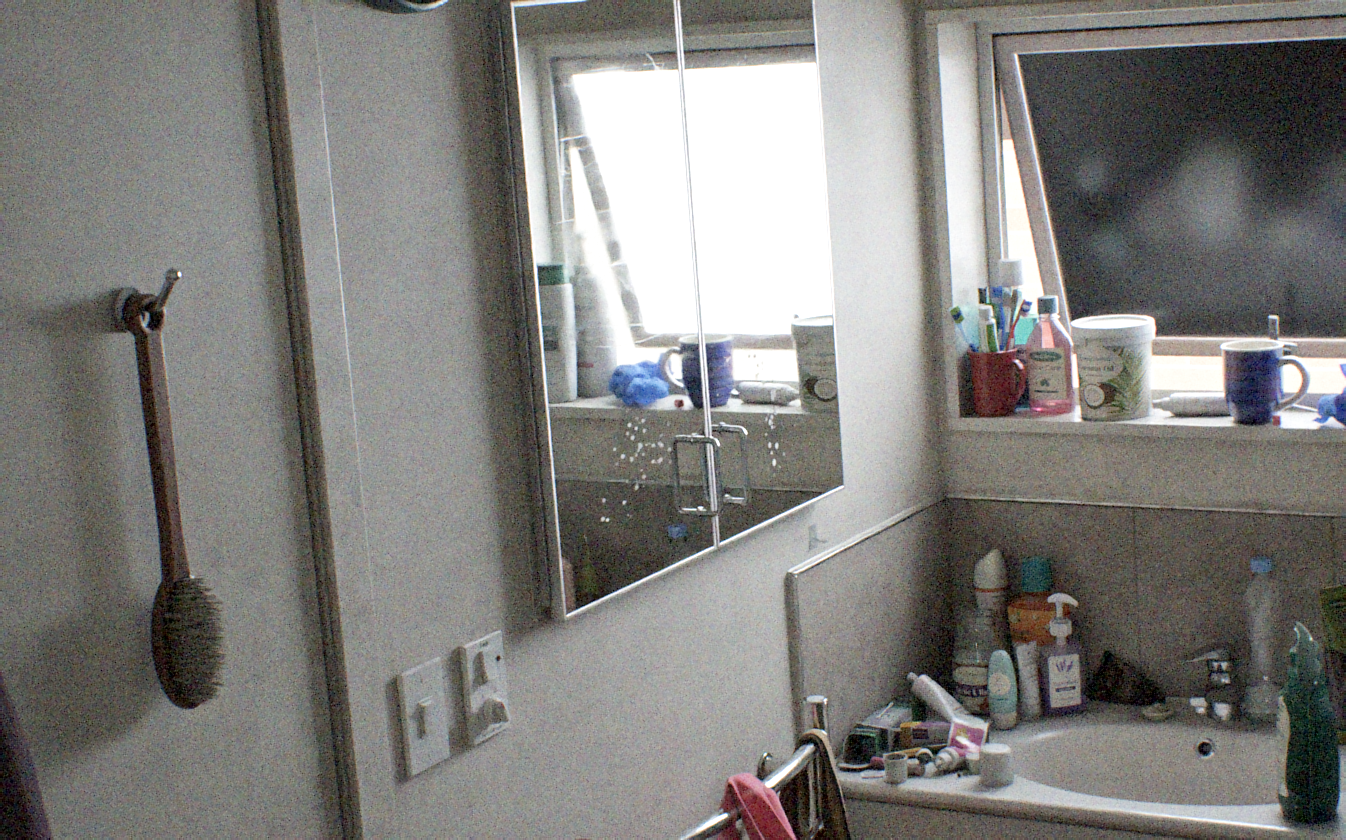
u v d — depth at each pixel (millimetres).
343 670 2569
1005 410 3784
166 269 2344
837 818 3280
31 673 2209
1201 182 3800
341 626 2561
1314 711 3131
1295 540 3573
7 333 2173
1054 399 3776
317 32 2520
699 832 2970
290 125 2469
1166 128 3778
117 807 2308
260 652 2477
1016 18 3630
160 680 2325
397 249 2645
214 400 2408
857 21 3560
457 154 2733
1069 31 3755
